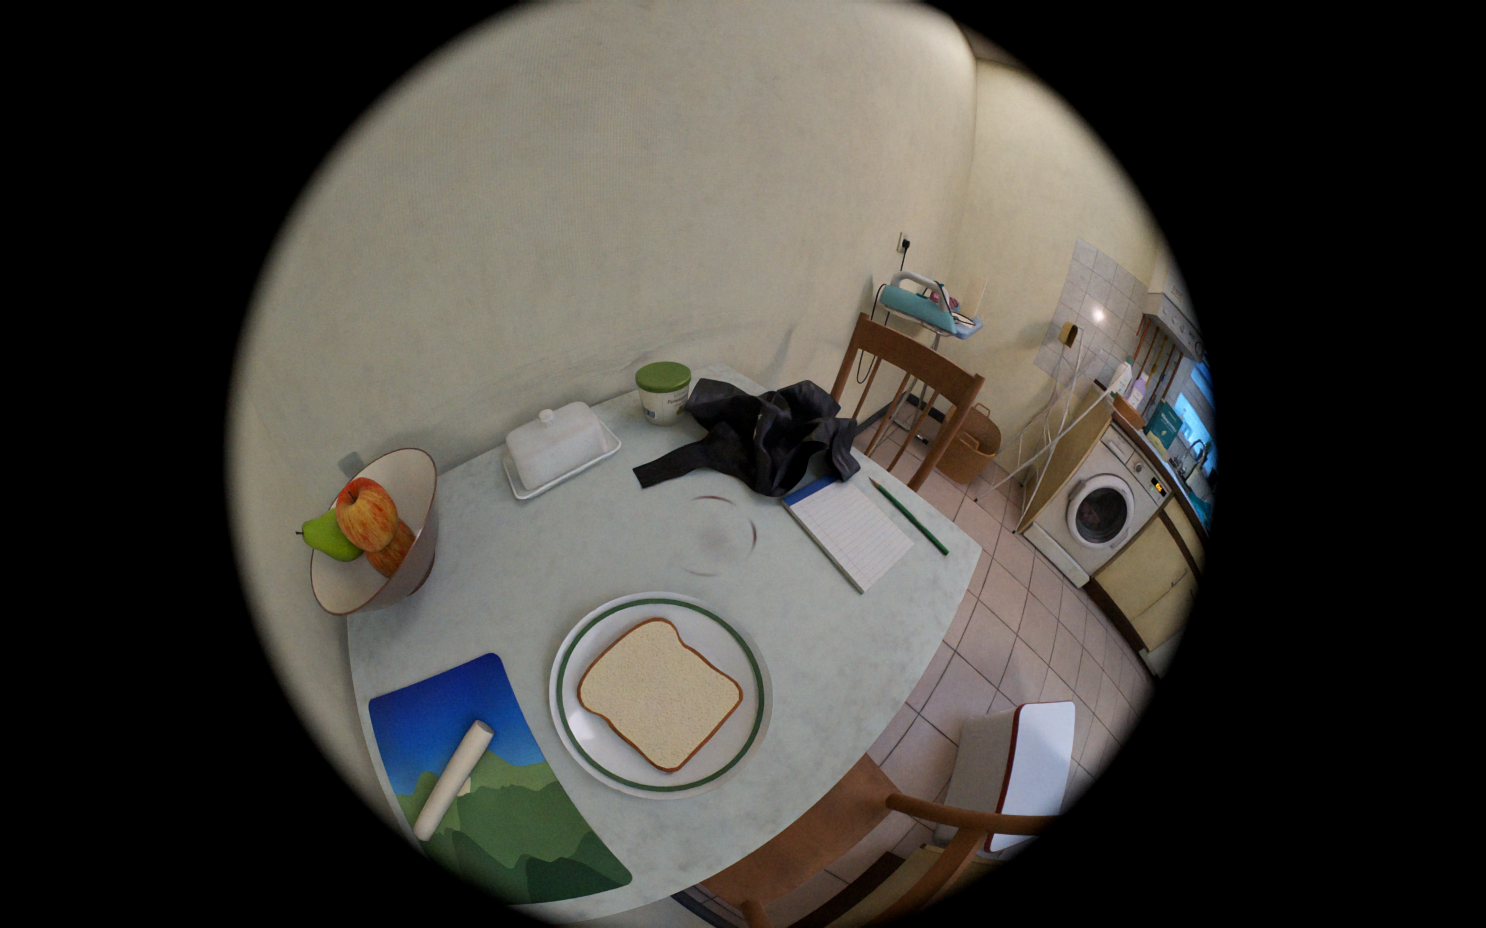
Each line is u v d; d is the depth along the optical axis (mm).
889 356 662
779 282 650
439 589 239
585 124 227
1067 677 541
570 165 262
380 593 142
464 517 316
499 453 406
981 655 764
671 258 459
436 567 257
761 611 276
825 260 696
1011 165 657
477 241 253
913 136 537
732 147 366
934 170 714
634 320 492
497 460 395
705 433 466
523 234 290
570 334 431
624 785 137
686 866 90
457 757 108
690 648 227
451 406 352
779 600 285
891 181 635
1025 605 881
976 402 1633
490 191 220
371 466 241
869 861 271
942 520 363
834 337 949
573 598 268
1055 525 995
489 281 298
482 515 323
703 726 179
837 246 689
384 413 269
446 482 353
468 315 304
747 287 603
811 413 460
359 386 221
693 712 187
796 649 248
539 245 315
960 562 312
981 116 560
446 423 357
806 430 410
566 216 311
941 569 306
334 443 211
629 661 214
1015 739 330
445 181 168
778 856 192
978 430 1627
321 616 129
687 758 157
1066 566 925
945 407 1848
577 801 125
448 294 266
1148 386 496
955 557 318
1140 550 473
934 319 762
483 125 146
